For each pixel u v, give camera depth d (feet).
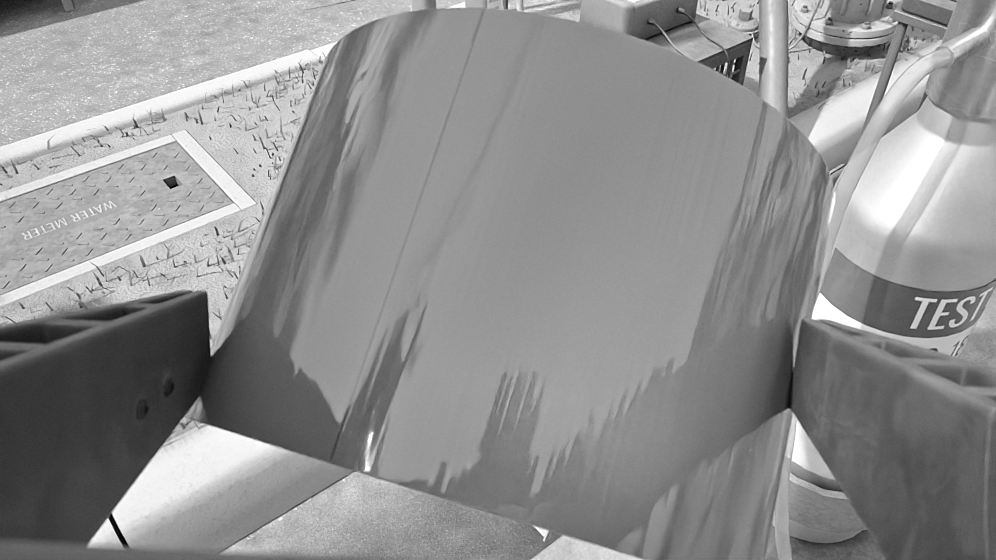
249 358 0.361
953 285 1.058
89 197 6.406
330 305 0.344
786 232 0.382
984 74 0.939
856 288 1.123
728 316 0.353
